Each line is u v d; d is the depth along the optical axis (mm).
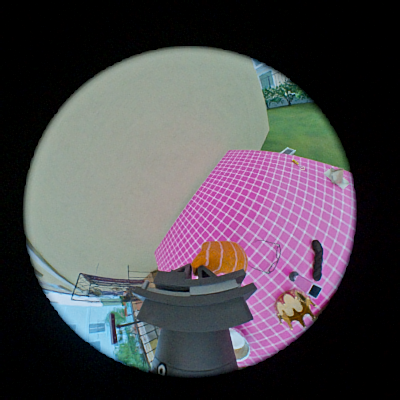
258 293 130
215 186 586
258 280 167
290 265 94
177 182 650
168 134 378
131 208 549
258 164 353
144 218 662
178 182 655
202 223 542
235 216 395
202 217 563
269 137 752
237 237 343
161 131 341
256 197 331
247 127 540
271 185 269
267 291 109
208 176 693
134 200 534
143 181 502
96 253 454
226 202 470
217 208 503
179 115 296
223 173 573
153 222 735
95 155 182
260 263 203
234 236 357
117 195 430
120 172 366
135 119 196
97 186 293
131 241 697
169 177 592
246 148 776
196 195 705
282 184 214
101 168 258
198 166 654
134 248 764
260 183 326
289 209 171
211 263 94
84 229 302
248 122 483
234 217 398
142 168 445
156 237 854
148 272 1262
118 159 308
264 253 210
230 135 562
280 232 185
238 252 134
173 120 313
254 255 241
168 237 754
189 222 634
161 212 726
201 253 114
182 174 631
